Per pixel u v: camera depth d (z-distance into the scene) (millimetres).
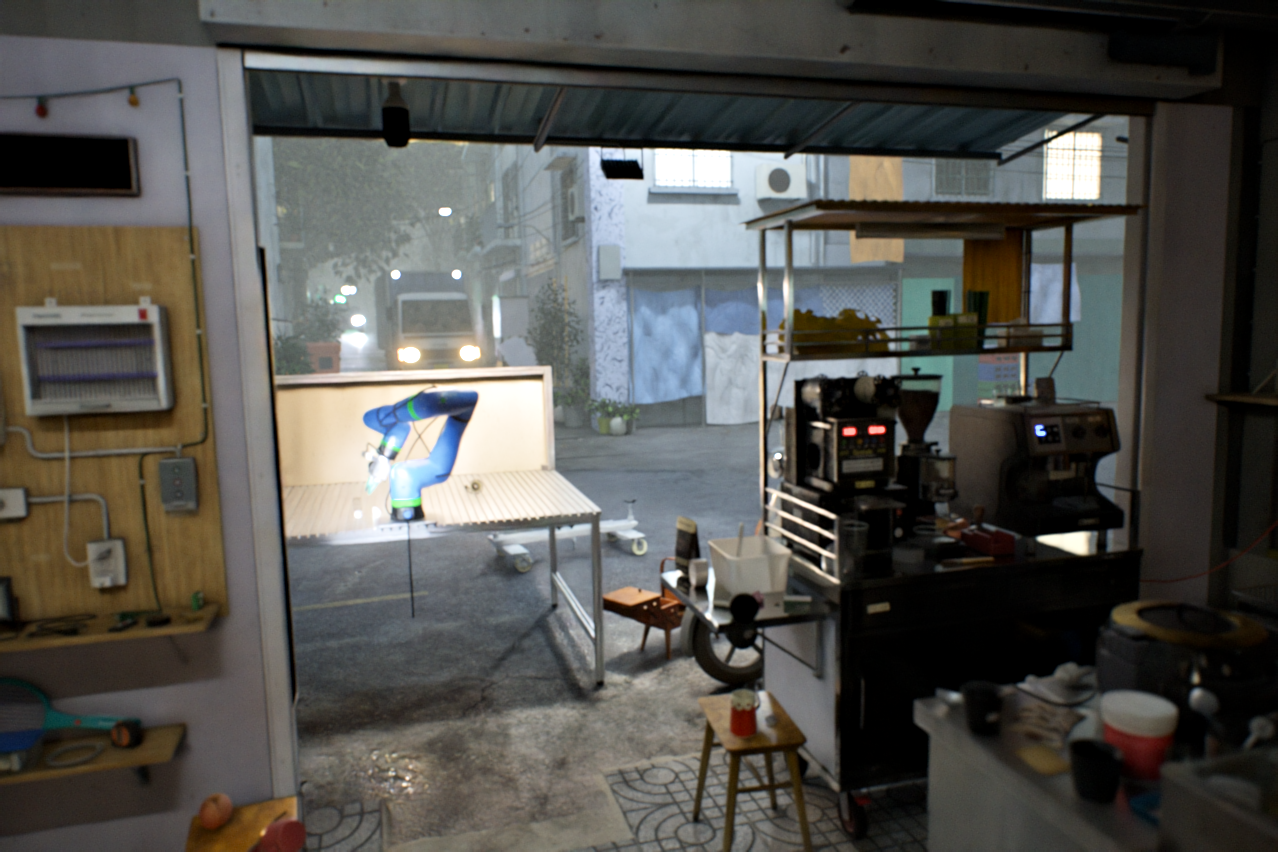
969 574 2848
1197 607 1859
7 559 2335
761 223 3066
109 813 2485
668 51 2488
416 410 3787
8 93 2241
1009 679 2976
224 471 2475
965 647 2888
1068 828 1530
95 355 2332
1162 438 3385
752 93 2789
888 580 2766
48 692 2410
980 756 1755
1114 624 1885
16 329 2286
